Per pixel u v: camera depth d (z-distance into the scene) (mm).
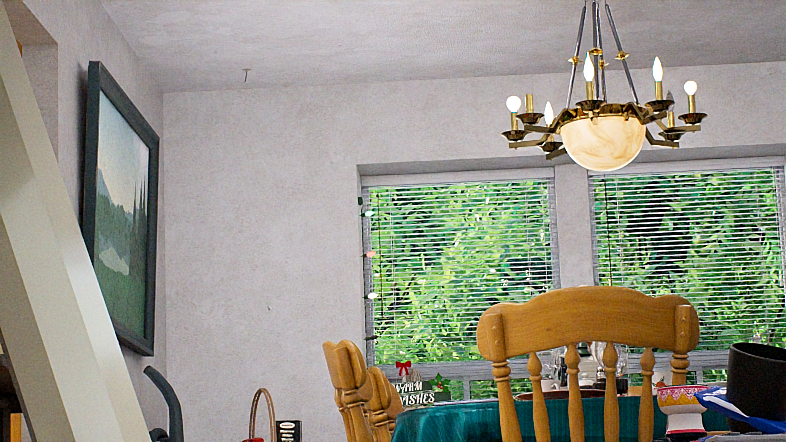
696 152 7806
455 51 7421
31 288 337
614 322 4539
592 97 5737
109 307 6430
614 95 7773
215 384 7625
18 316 337
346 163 7779
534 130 5868
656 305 4582
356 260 7695
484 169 7977
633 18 7066
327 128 7814
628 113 5905
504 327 4640
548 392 4839
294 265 7705
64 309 337
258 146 7815
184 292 7708
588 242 7863
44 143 351
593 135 5899
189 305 7696
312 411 7581
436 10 6867
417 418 4898
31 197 342
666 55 7602
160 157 7746
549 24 7101
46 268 339
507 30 7159
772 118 7717
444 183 8076
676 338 4610
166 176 7811
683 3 6902
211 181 7796
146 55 7311
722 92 7750
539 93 7793
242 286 7700
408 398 7705
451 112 7798
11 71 352
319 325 7649
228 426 7587
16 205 341
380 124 7804
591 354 5653
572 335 4544
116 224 6565
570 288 4544
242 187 7783
